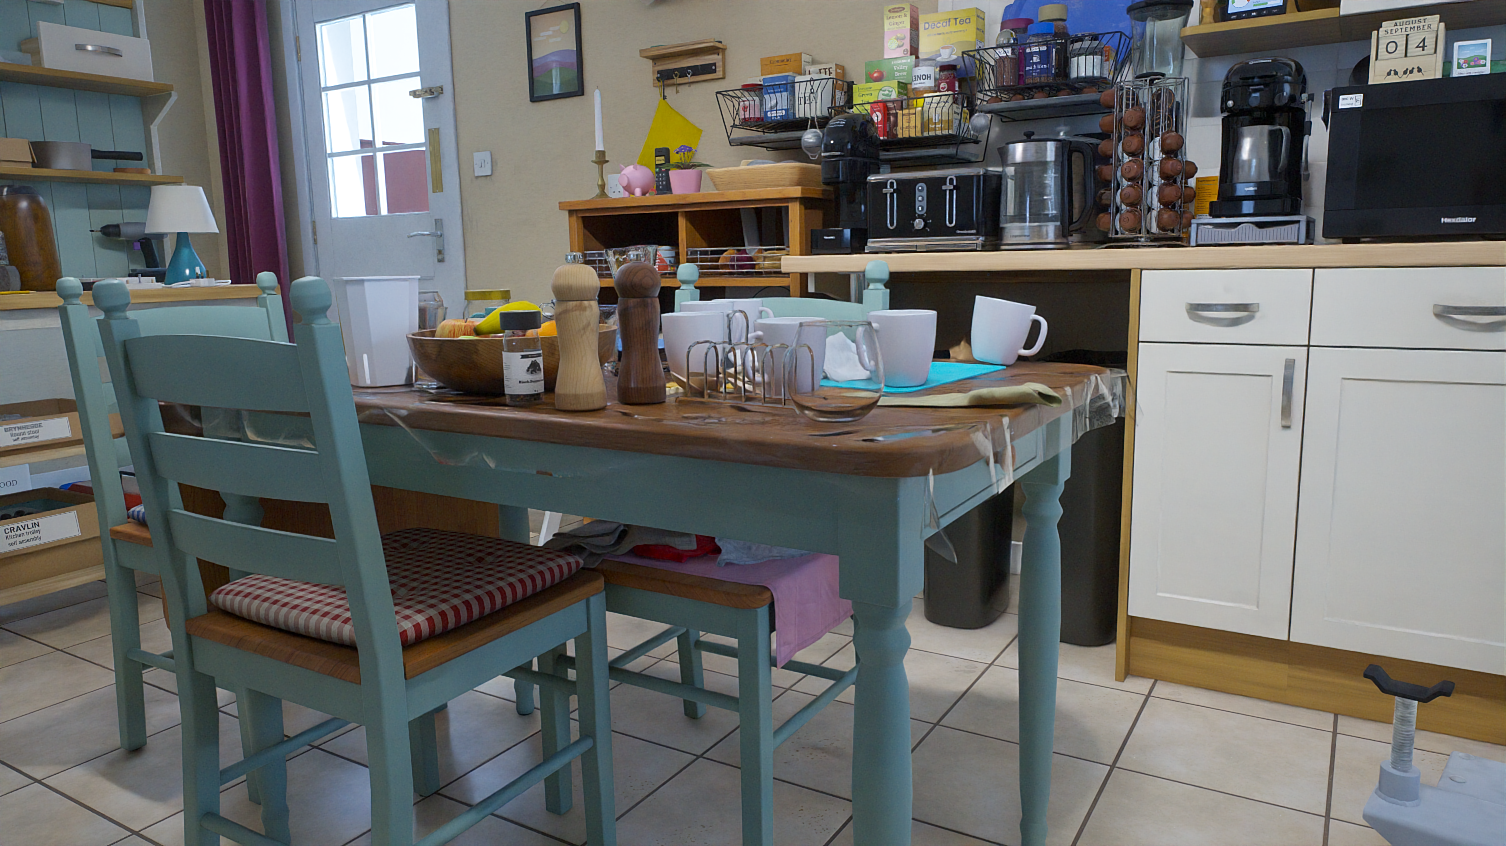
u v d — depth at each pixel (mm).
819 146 2703
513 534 1960
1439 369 1752
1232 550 1978
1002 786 1728
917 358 1185
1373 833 1567
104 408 1827
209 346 1125
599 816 1517
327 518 1725
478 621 1305
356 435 1091
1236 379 1929
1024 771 1472
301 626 1250
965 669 2214
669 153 3124
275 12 4208
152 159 3136
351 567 1114
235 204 4259
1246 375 1918
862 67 2881
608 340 1280
